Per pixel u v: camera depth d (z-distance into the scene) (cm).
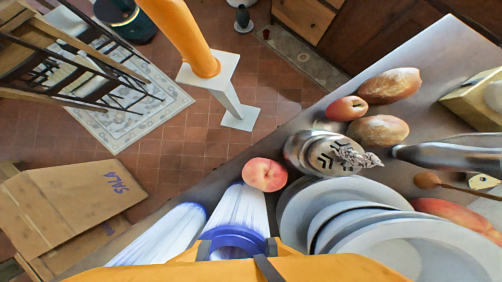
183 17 21.9
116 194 102.3
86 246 92.4
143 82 125.7
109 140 126.7
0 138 132.0
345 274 5.8
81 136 128.9
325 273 5.8
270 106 123.5
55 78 79.7
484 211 22.4
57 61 133.4
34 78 116.6
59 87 69.6
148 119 126.3
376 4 68.0
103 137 127.0
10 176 116.3
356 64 100.7
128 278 5.3
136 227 25.2
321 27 95.9
